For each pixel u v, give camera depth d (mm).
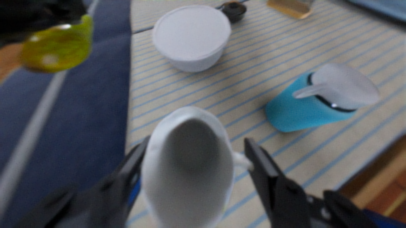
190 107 97
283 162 252
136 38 553
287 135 280
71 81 408
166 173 90
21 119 336
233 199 225
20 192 242
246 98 342
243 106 329
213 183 83
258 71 399
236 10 508
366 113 302
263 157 79
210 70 411
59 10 128
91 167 260
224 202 69
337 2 627
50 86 398
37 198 235
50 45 134
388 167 295
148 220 215
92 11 726
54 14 128
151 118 324
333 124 291
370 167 319
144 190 73
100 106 347
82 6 116
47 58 132
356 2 605
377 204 524
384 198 534
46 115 336
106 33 589
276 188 58
